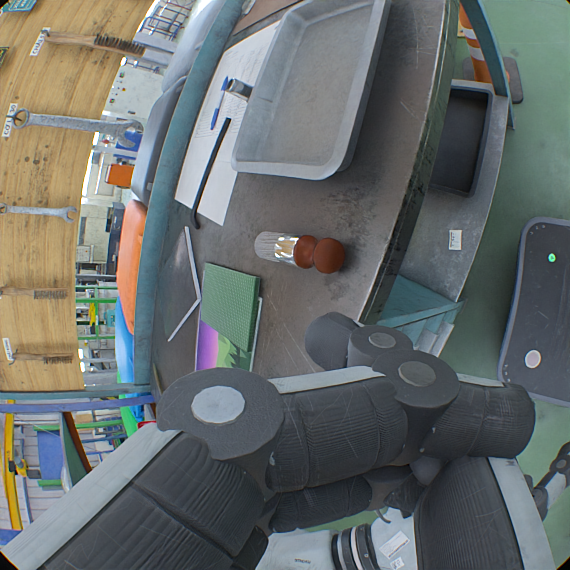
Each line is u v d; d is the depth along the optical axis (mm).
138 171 895
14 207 345
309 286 275
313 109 272
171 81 801
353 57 225
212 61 517
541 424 545
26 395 487
